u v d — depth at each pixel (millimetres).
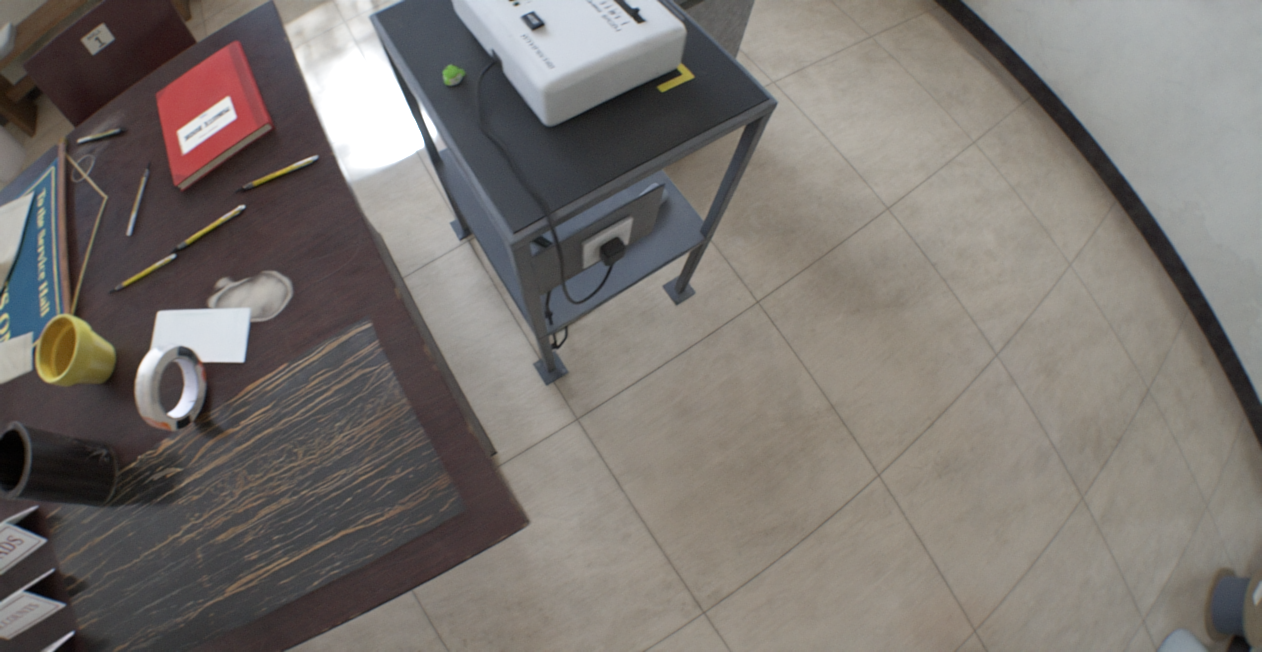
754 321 1420
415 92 725
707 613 1144
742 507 1240
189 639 490
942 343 1381
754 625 1126
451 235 1529
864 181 1586
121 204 732
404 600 1162
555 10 651
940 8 1943
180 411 574
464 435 598
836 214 1541
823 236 1513
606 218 721
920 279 1457
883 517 1210
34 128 1800
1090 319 1389
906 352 1375
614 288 1078
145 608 500
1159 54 1149
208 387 618
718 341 1402
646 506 1249
